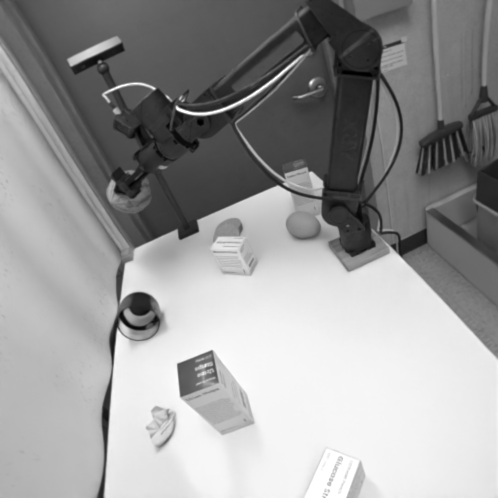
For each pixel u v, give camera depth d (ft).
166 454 1.451
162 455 1.452
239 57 3.758
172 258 2.776
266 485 1.216
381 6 3.293
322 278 2.036
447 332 1.464
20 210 1.763
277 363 1.676
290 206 2.786
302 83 4.110
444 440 1.119
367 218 1.947
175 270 2.625
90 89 3.523
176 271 2.610
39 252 1.833
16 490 1.055
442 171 5.081
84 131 3.622
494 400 1.155
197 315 2.148
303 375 1.573
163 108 1.649
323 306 1.866
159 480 1.355
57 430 1.319
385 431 1.231
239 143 4.364
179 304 2.291
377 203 5.108
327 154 4.761
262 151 4.504
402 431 1.206
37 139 2.274
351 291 1.878
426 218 5.439
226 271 2.351
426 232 5.734
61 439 1.315
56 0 2.961
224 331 1.966
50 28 3.074
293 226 2.298
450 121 4.599
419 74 4.081
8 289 1.422
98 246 2.743
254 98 4.081
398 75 4.030
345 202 1.782
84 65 2.044
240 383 1.652
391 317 1.650
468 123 4.522
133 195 1.910
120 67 3.484
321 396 1.455
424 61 3.992
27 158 2.055
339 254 2.075
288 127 4.402
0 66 1.972
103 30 3.223
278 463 1.274
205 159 4.370
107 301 2.380
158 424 1.565
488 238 4.539
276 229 2.597
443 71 4.128
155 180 4.350
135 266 2.882
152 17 3.281
